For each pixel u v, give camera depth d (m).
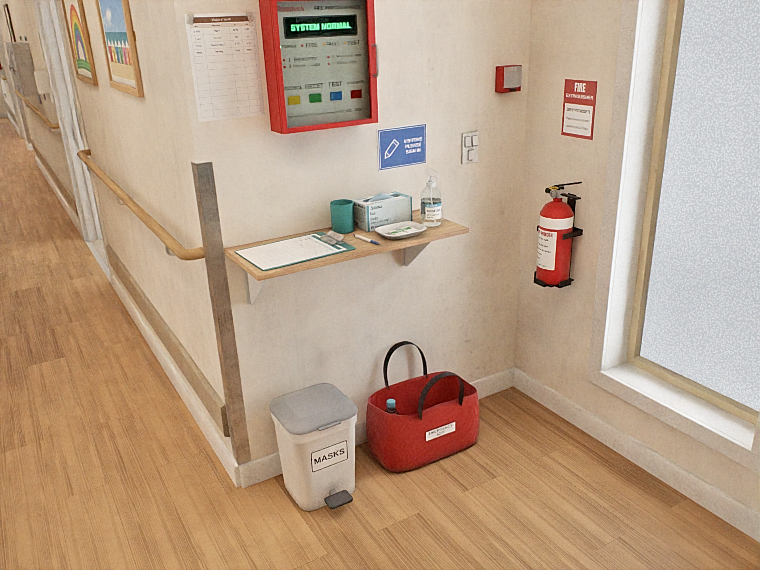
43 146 7.103
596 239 2.453
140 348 3.553
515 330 2.977
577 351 2.671
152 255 2.992
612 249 2.375
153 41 2.132
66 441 2.779
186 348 2.793
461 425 2.554
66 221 5.931
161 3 1.954
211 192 2.069
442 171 2.499
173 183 2.331
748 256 2.128
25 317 3.989
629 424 2.517
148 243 3.011
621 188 2.292
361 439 2.684
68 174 5.455
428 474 2.496
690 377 2.422
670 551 2.103
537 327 2.850
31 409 3.022
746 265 2.140
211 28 1.920
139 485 2.497
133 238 3.341
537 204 2.681
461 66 2.398
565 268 2.523
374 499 2.378
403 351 2.677
